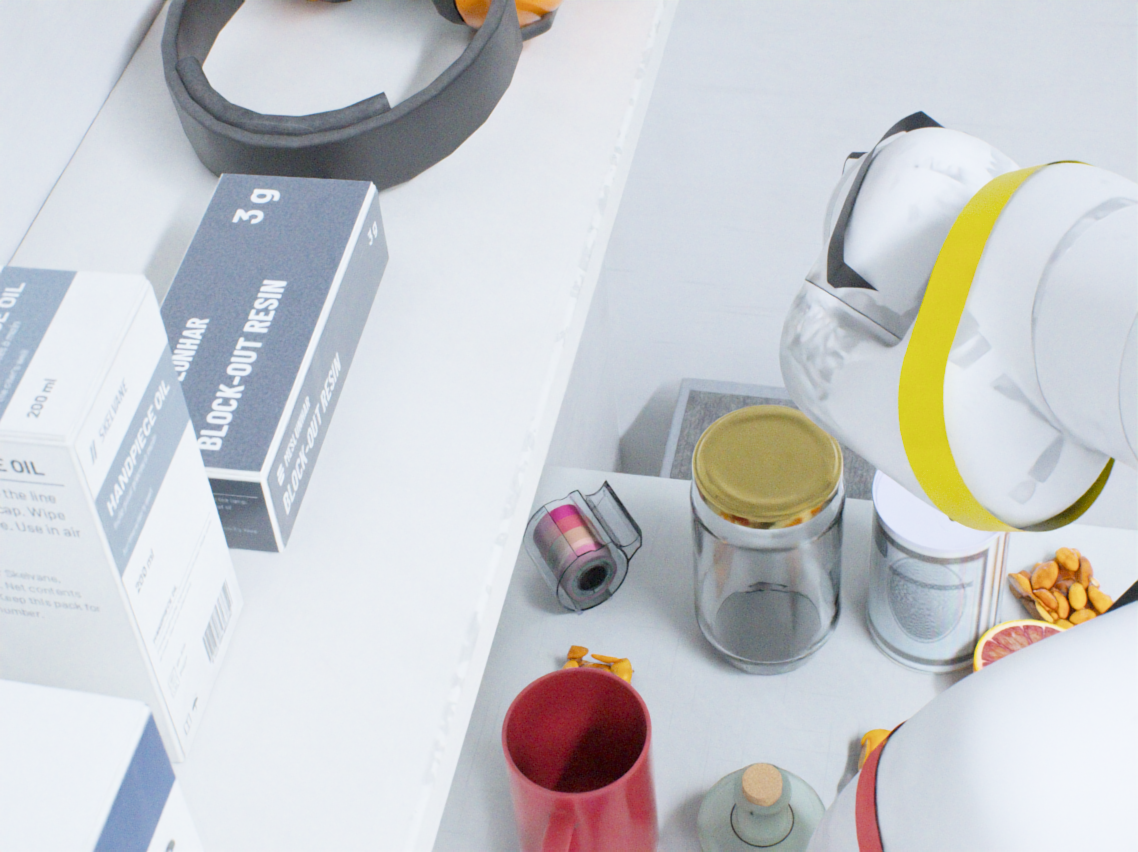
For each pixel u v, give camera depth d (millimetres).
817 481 1050
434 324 681
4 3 707
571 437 1824
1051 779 520
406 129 712
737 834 1018
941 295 650
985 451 631
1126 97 1645
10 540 500
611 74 775
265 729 566
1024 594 1151
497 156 745
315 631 590
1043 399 619
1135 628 546
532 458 639
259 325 635
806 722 1115
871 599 1135
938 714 559
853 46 1673
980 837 532
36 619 523
